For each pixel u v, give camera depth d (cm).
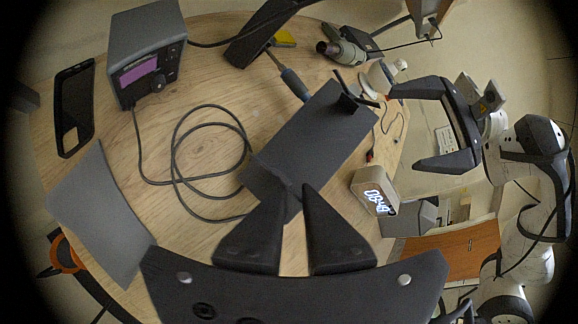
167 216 15.1
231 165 22.4
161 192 15.5
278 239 7.8
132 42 6.9
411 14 57.8
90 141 7.5
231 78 25.1
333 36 48.6
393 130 64.6
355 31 64.7
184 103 19.6
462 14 40.9
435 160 13.0
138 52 7.8
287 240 24.5
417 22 35.1
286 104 31.0
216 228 18.8
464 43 61.0
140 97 13.9
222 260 5.7
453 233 144.3
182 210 16.7
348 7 51.9
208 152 20.7
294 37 38.7
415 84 16.2
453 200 301.1
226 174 21.6
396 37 115.9
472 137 12.4
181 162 18.1
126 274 6.5
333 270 5.8
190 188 17.5
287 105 31.1
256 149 25.3
